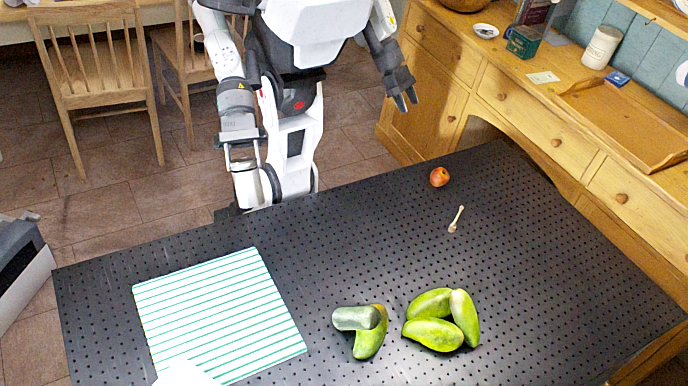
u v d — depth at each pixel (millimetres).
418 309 1249
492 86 2019
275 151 1555
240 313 1223
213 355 1140
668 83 1834
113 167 2489
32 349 1804
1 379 1717
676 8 1705
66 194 2331
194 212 2350
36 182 2359
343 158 2747
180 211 2344
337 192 1557
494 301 1341
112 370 1089
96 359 1101
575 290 1401
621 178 1629
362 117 3030
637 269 1484
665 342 1645
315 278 1323
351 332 1225
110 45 2014
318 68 1369
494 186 1666
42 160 2463
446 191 1621
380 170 2715
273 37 1168
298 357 1163
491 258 1446
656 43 1833
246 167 1131
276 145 1464
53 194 2321
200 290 1254
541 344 1266
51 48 2356
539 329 1296
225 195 2449
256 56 1224
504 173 1720
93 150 2555
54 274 1236
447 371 1184
